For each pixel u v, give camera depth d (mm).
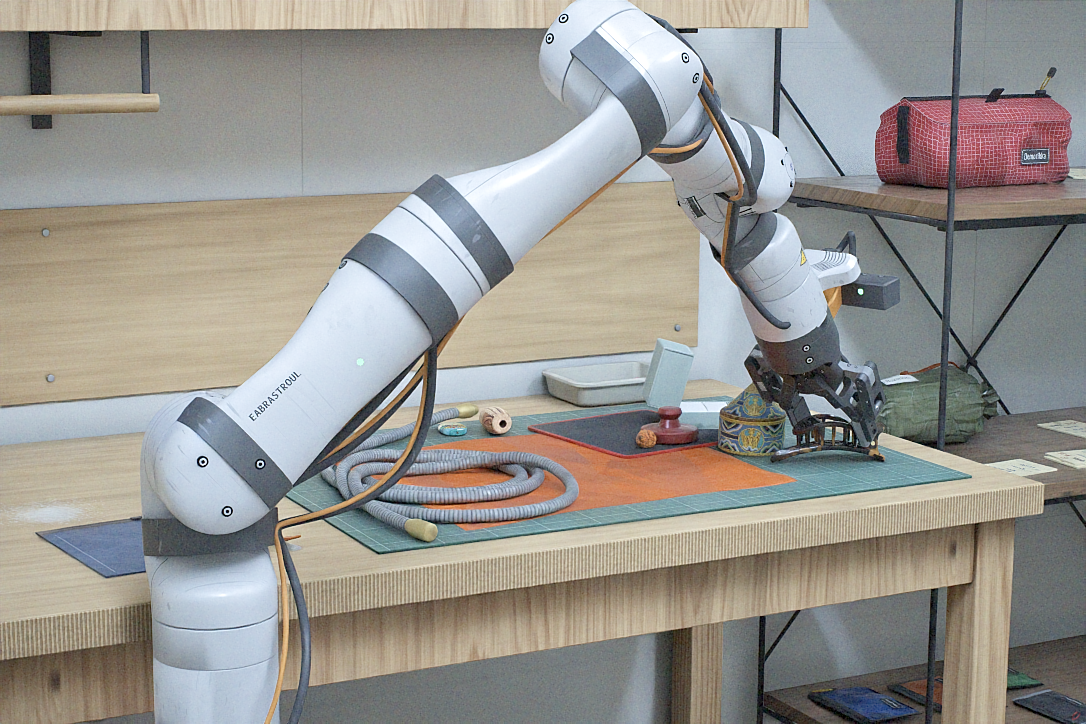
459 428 2144
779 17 2168
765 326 1915
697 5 2120
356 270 1480
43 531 1764
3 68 2048
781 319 1903
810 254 1967
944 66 2582
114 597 1582
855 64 2520
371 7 1956
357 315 1466
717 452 2077
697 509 1851
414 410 2289
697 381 2469
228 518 1451
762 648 2564
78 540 1733
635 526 1802
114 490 1917
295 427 1457
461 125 2289
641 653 2515
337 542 1744
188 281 2168
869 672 2685
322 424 1467
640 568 1772
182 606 1473
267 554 1534
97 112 1892
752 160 1767
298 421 1457
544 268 2362
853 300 1984
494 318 2343
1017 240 2682
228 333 2198
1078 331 2756
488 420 2144
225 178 2173
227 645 1478
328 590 1639
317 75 2201
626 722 2521
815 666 2643
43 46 2053
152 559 1506
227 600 1473
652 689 2531
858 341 2590
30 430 2120
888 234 2584
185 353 2180
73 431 2141
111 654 1597
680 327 2457
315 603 1635
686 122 1670
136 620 1568
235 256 2188
